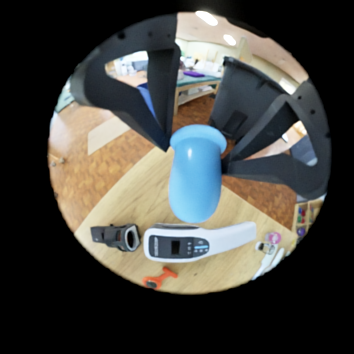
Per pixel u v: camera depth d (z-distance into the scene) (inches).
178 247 3.61
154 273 2.87
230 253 4.63
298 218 24.28
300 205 29.26
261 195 37.53
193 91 66.25
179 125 54.71
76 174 25.15
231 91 27.92
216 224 6.34
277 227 5.82
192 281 2.74
